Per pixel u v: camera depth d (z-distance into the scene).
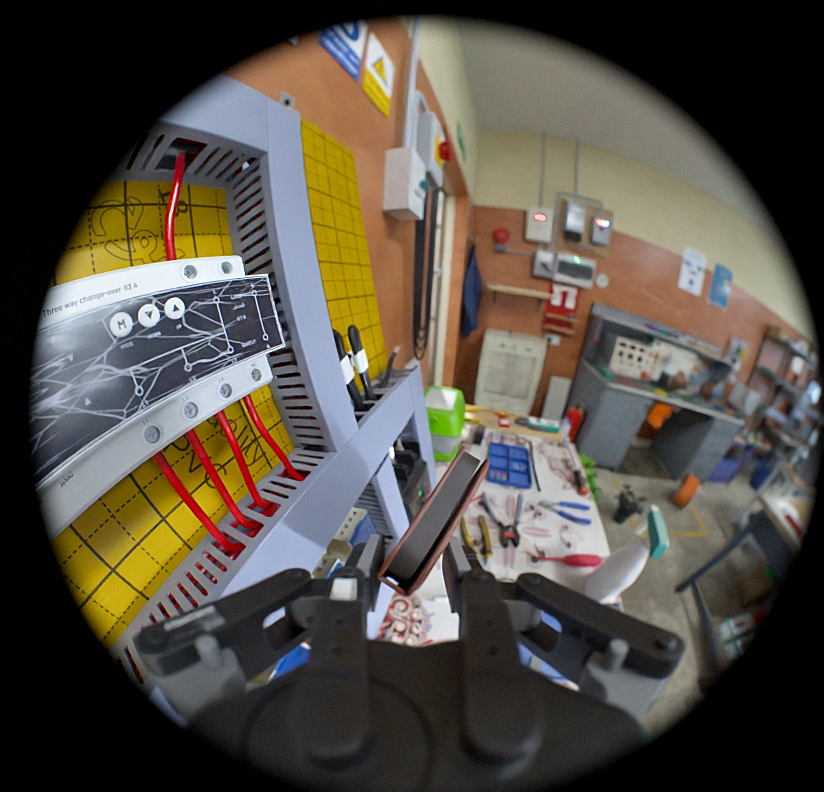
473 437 0.943
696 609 0.654
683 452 1.614
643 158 0.904
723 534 1.023
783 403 1.165
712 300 1.273
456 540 0.109
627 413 1.531
